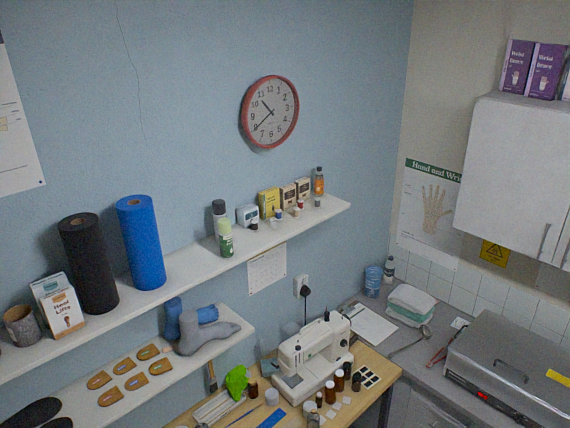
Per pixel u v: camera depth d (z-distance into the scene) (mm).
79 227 1192
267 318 2189
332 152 2094
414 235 2633
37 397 1441
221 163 1649
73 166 1269
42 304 1163
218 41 1460
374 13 1960
